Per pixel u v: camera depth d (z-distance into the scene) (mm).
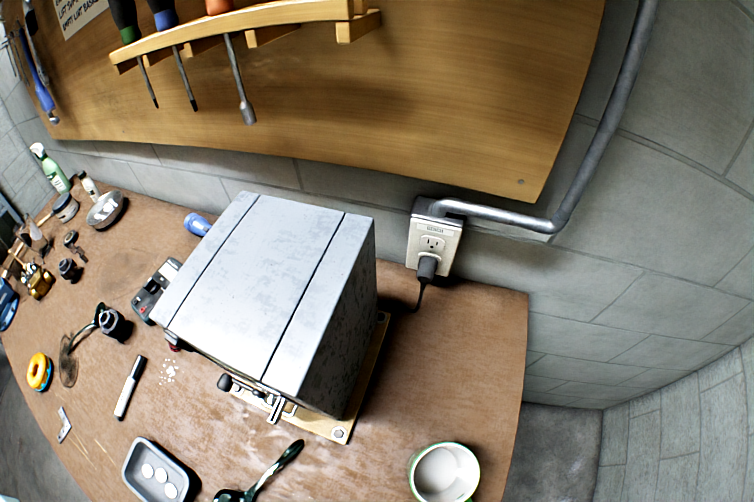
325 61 278
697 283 309
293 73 299
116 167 676
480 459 315
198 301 223
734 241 222
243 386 272
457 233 367
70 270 491
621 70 170
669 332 426
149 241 602
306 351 196
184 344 212
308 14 175
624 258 349
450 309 477
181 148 501
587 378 715
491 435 336
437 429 351
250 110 283
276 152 404
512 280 478
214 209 635
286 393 177
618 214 304
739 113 129
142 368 399
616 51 180
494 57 223
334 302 222
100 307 459
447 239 381
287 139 379
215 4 187
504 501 786
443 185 380
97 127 516
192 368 409
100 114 471
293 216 285
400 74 267
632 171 256
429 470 308
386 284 515
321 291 229
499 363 408
